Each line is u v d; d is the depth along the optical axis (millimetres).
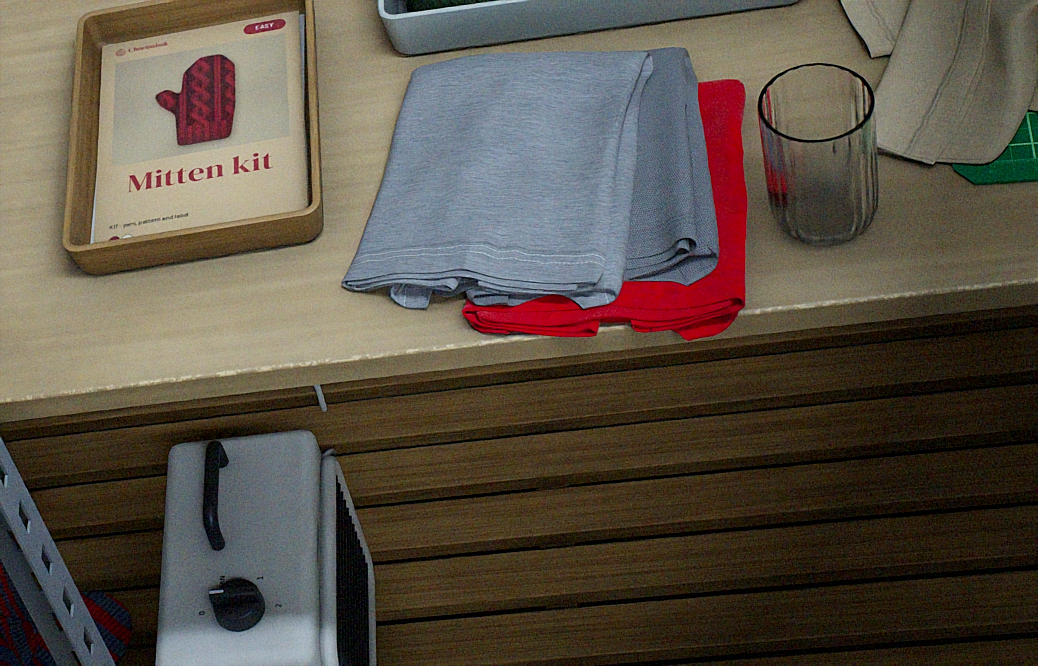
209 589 1804
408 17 1570
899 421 2039
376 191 1524
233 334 1467
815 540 1977
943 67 1466
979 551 1935
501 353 1421
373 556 2079
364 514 2103
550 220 1433
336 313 1459
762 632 1929
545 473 2087
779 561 1971
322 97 1598
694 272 1395
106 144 1603
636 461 2073
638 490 2052
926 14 1489
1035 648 1865
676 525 2024
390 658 1994
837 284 1382
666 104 1479
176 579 1818
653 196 1432
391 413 2175
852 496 1998
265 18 1655
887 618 1912
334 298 1468
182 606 1799
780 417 2070
